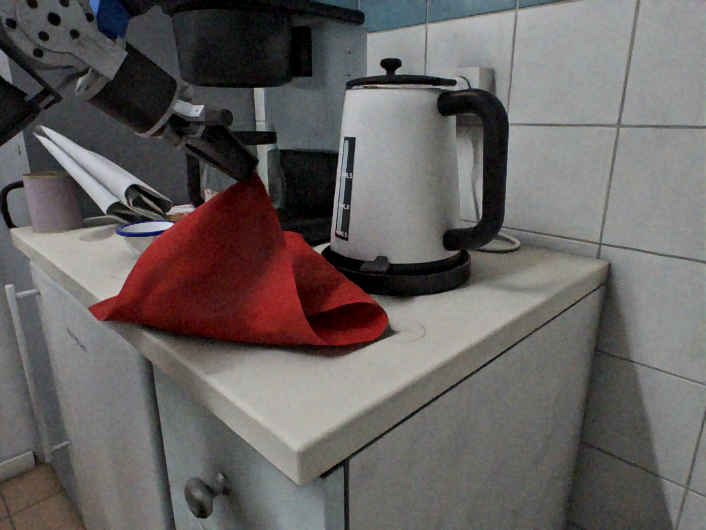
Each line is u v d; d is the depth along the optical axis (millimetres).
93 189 728
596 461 693
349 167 506
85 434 769
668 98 540
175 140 397
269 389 330
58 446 866
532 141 661
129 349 506
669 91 538
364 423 310
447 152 497
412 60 773
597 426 681
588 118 604
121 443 612
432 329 422
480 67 656
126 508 671
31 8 301
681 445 607
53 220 765
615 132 585
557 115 630
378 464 332
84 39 325
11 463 1448
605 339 647
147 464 546
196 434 436
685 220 553
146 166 961
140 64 361
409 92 467
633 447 651
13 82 782
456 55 715
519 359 473
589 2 576
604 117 590
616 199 600
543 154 654
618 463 670
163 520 556
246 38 571
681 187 549
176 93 384
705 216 538
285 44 612
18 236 758
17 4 297
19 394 1435
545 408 561
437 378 365
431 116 477
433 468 392
